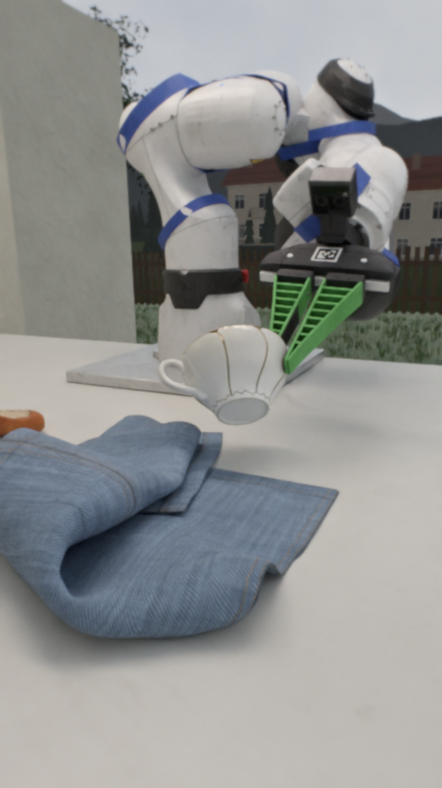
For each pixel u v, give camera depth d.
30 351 1.056
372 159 0.639
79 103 3.626
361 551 0.352
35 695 0.244
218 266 0.786
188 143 0.744
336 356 5.463
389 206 0.603
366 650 0.267
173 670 0.257
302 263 0.554
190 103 0.727
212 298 0.793
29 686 0.249
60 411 0.666
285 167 1.021
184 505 0.395
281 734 0.222
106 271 4.060
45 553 0.276
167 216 0.785
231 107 0.698
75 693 0.244
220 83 0.718
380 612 0.294
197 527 0.373
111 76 3.894
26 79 3.204
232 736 0.222
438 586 0.315
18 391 0.762
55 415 0.650
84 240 3.804
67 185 3.599
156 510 0.392
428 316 8.239
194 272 0.779
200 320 0.797
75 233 3.714
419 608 0.297
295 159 1.006
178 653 0.267
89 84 3.696
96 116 3.791
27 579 0.298
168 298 0.824
